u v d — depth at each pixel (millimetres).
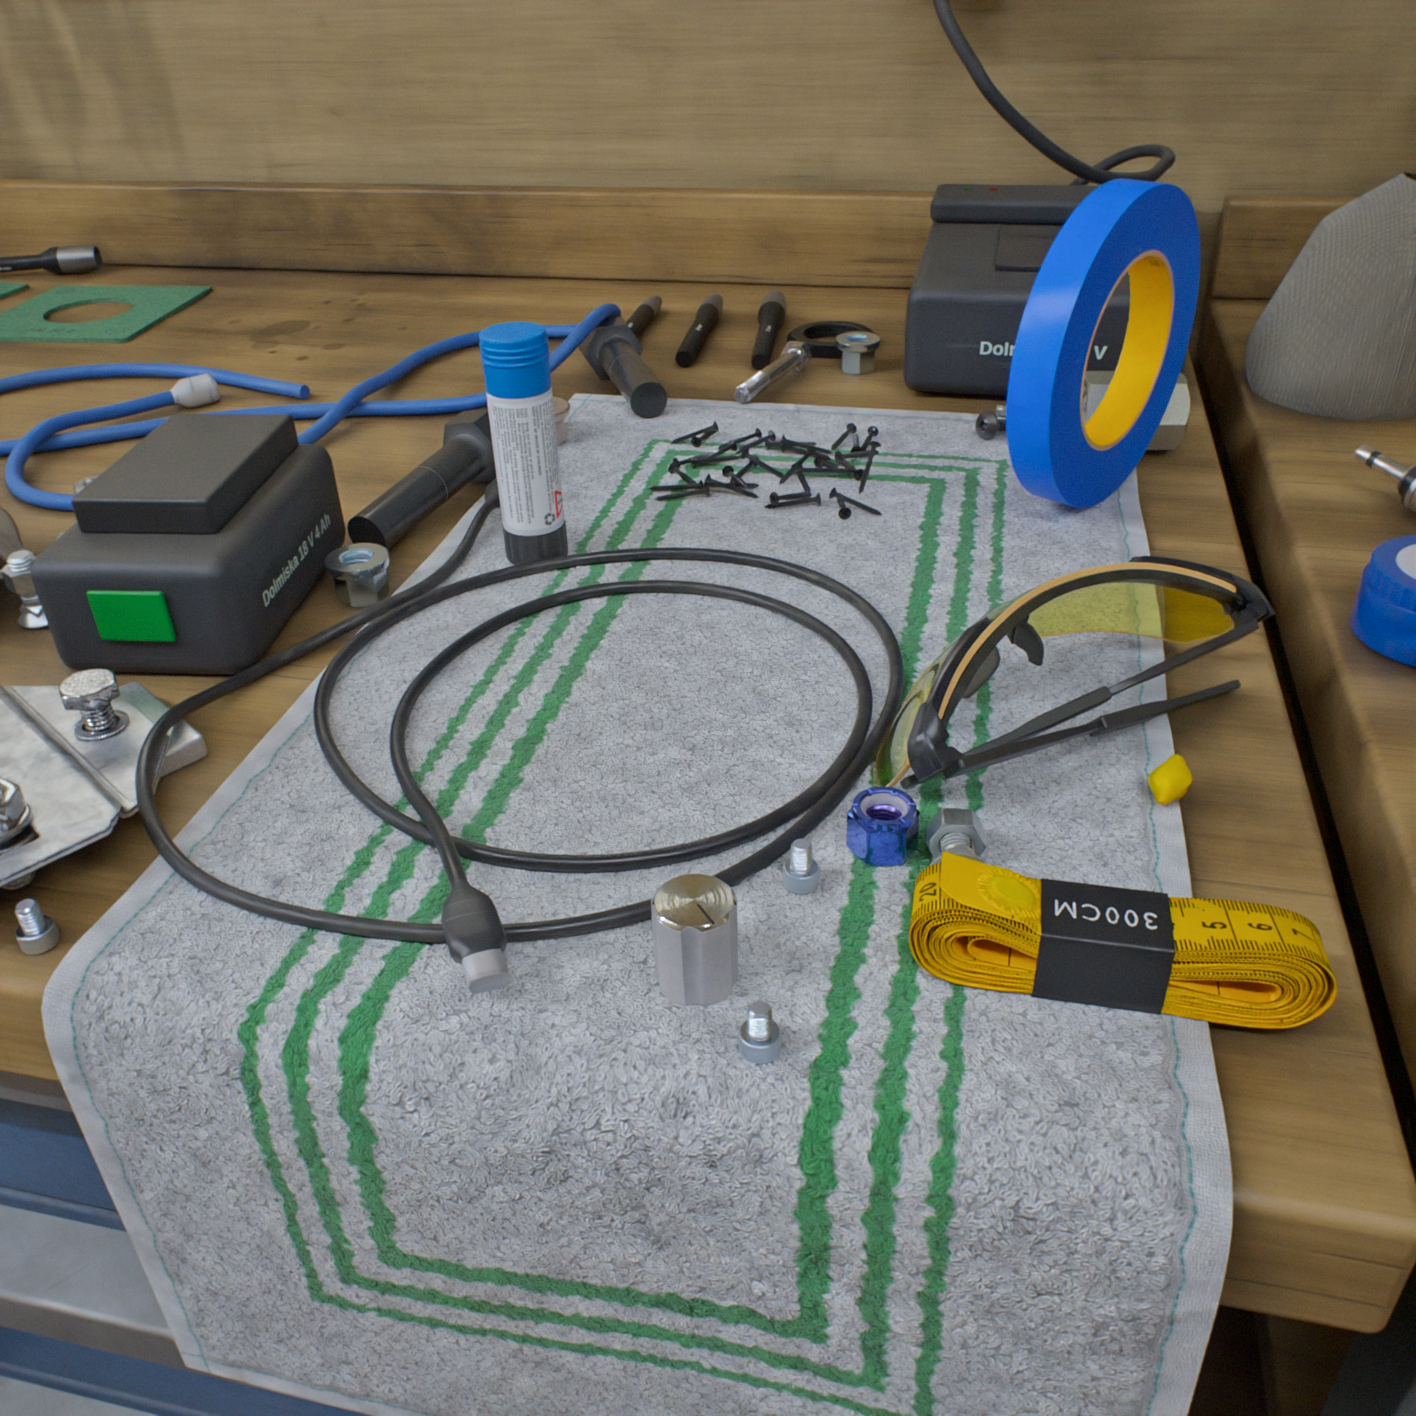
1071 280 466
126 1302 471
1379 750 399
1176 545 522
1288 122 771
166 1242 369
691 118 851
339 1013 315
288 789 395
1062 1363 295
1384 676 434
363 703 435
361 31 871
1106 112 791
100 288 914
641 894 348
